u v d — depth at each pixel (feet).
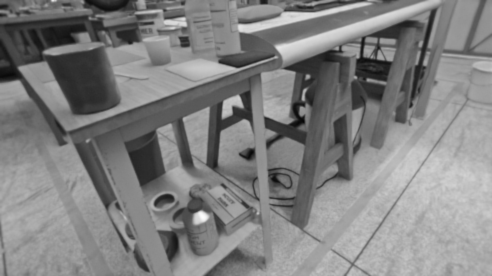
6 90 10.666
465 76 8.476
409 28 4.611
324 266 3.253
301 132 4.018
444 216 3.782
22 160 5.916
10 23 5.135
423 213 3.852
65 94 1.287
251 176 4.866
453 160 4.855
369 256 3.326
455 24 10.037
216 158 5.122
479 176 4.448
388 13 3.658
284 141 5.830
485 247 3.342
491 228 3.573
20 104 9.114
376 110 6.822
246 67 1.864
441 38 5.413
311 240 3.590
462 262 3.190
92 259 3.567
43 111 5.898
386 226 3.699
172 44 2.715
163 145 6.043
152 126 1.602
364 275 3.122
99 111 1.347
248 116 4.820
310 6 3.500
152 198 3.354
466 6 9.629
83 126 1.231
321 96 3.211
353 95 4.442
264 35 2.378
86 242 3.818
